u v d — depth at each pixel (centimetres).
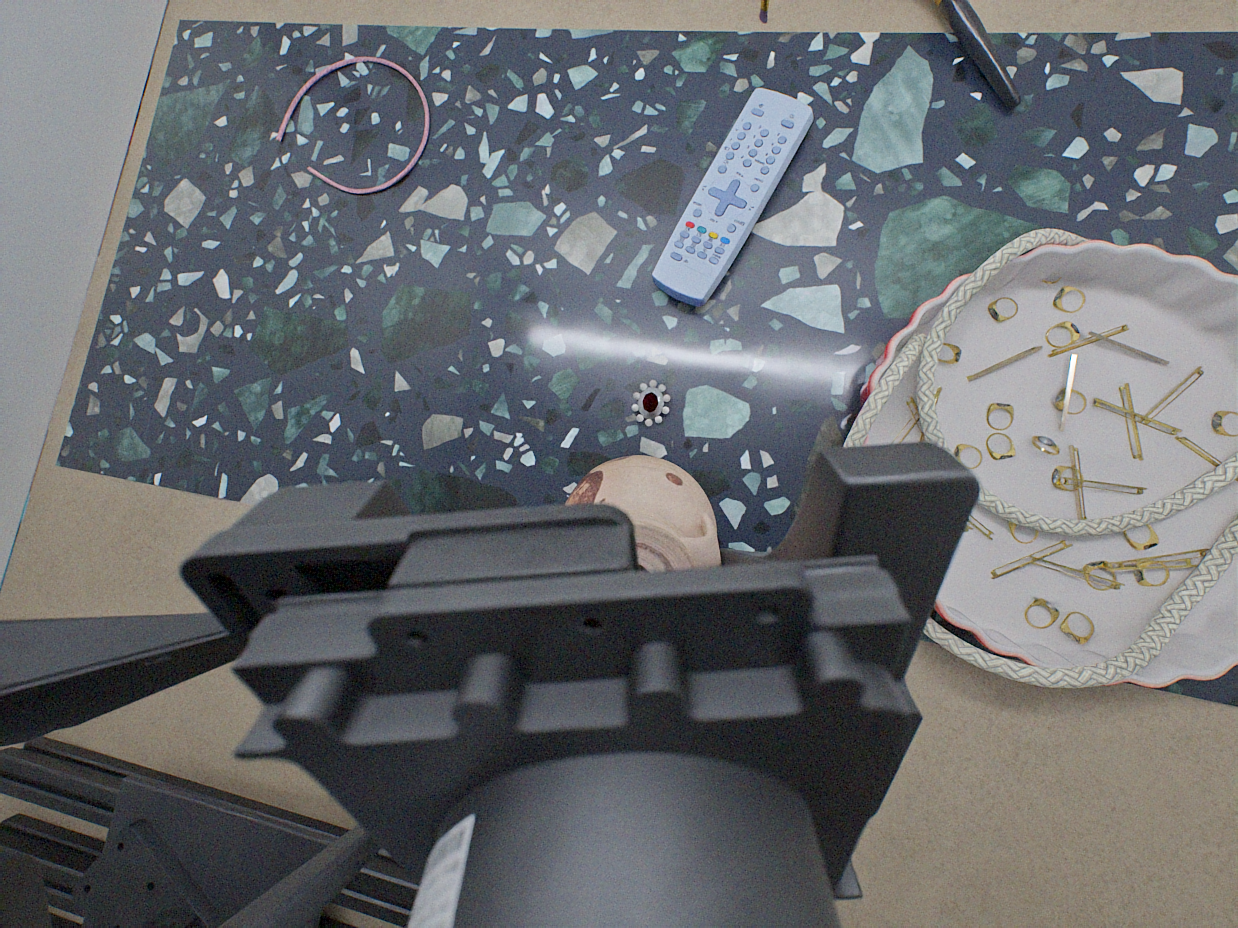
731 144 37.5
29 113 42.9
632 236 40.3
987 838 31.9
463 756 5.5
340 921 37.4
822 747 5.7
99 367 46.7
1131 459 32.3
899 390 34.9
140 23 49.1
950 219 36.6
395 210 43.9
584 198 41.3
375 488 7.1
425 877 5.8
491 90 43.9
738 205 36.8
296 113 46.8
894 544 7.1
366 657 5.3
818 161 38.7
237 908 35.0
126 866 35.6
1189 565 30.7
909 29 39.0
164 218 47.6
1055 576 32.1
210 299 45.7
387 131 45.0
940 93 37.9
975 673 33.1
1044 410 33.4
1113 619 31.4
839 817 6.8
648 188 40.5
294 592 6.3
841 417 36.1
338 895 34.7
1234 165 34.2
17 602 45.2
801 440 36.4
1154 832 30.7
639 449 38.1
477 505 39.5
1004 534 32.8
